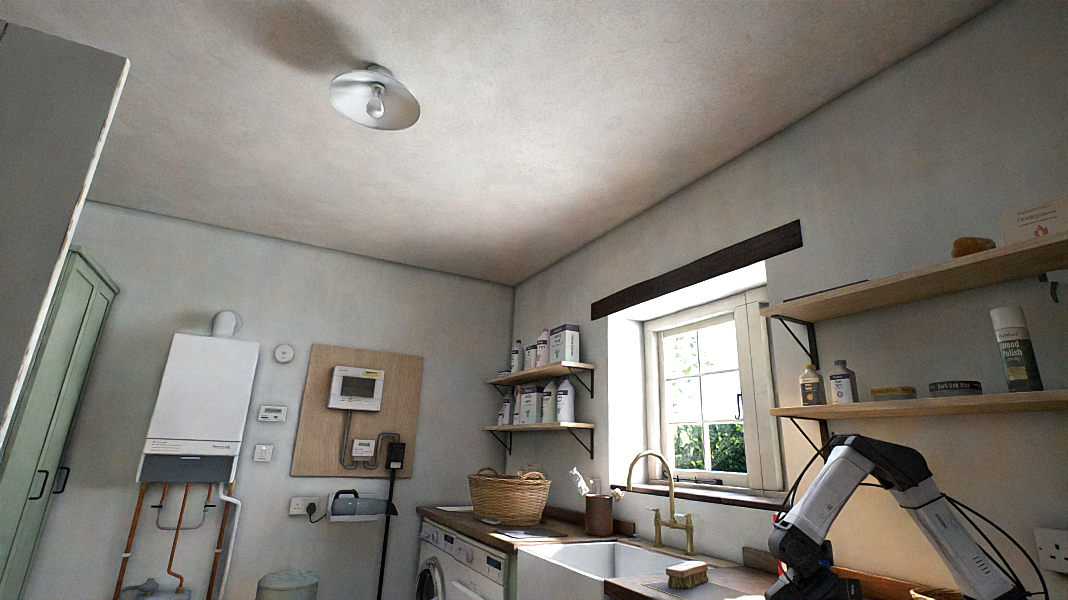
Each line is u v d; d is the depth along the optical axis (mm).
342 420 3157
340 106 1780
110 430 2630
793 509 948
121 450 2631
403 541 3170
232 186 2607
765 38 1567
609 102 1878
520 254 3356
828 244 1742
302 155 2301
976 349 1327
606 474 2590
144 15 1571
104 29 1631
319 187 2582
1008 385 1158
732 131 2016
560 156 2231
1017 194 1308
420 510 3151
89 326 2479
